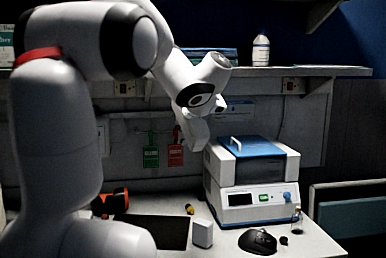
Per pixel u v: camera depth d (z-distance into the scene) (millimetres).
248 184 1257
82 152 420
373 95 1669
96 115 1345
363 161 1757
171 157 1475
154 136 1491
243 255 1078
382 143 1753
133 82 1367
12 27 1064
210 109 937
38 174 406
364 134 1716
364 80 1638
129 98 1431
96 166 450
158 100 1458
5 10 1262
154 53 449
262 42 1234
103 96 1365
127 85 1365
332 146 1696
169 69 813
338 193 1776
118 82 1355
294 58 1538
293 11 1482
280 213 1257
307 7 1485
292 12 1482
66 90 392
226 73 834
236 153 1226
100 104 1414
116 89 1361
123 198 1328
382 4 1557
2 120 1323
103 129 1311
